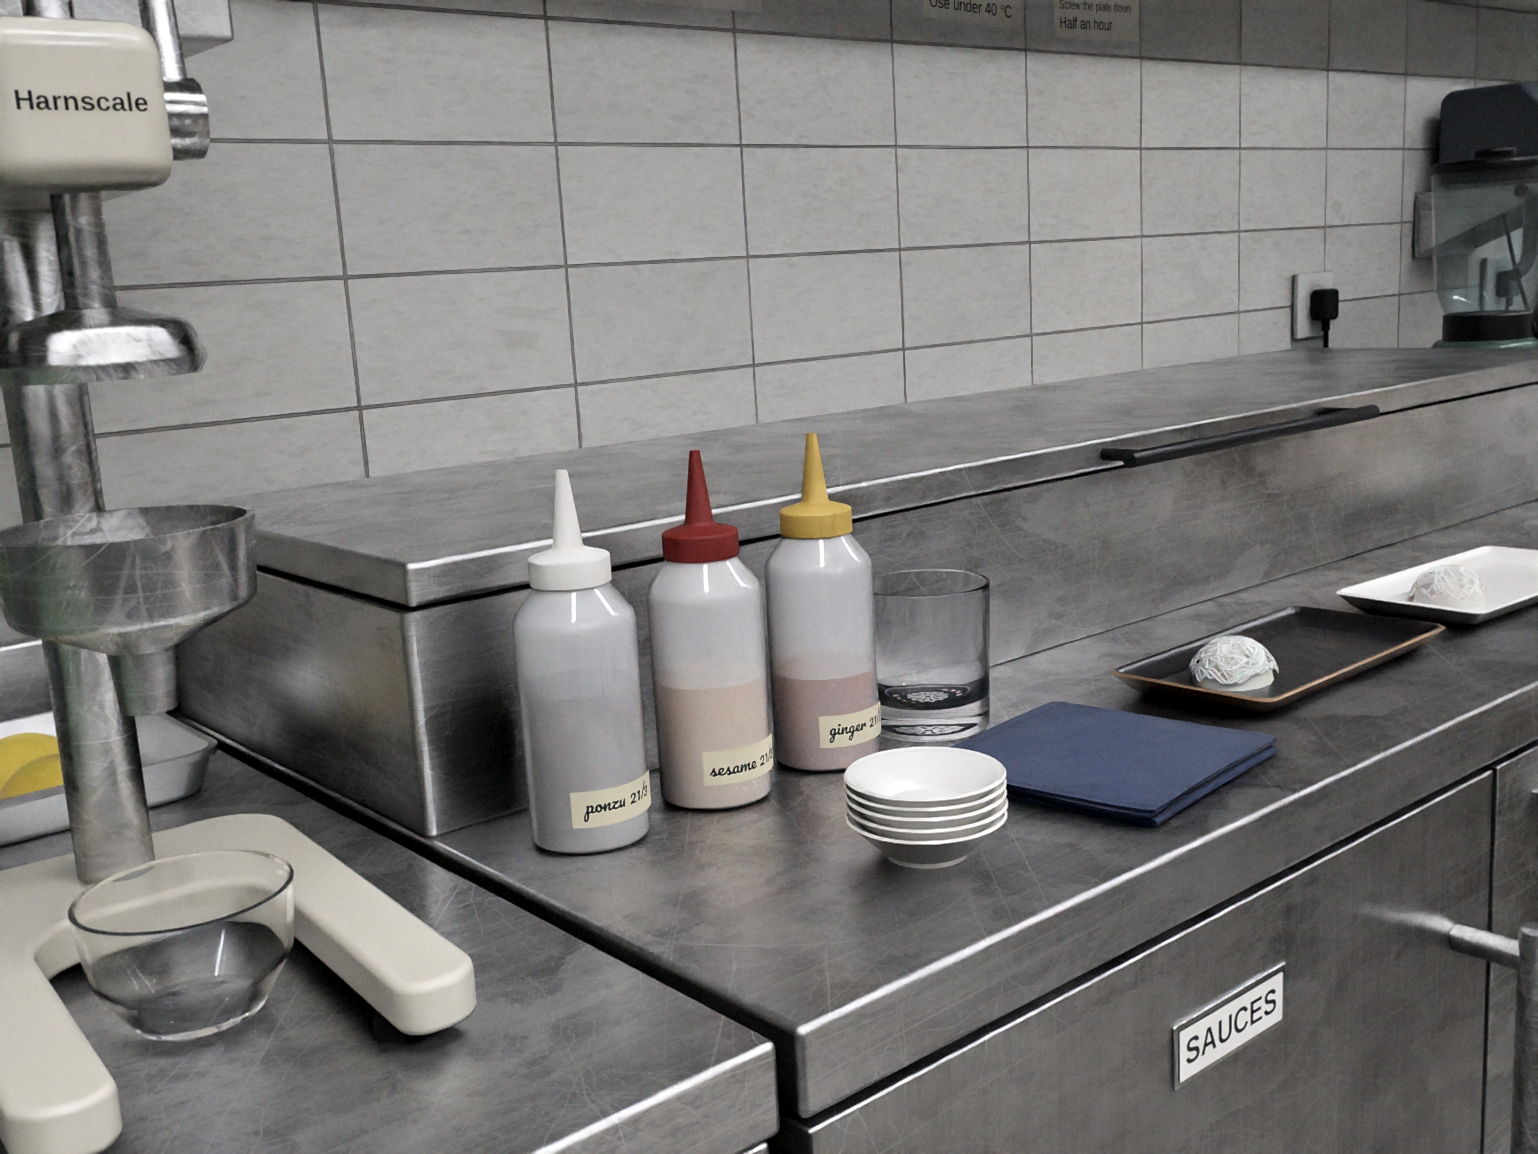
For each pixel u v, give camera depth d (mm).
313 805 890
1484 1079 1014
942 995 649
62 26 545
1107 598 1181
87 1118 517
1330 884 850
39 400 663
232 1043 612
